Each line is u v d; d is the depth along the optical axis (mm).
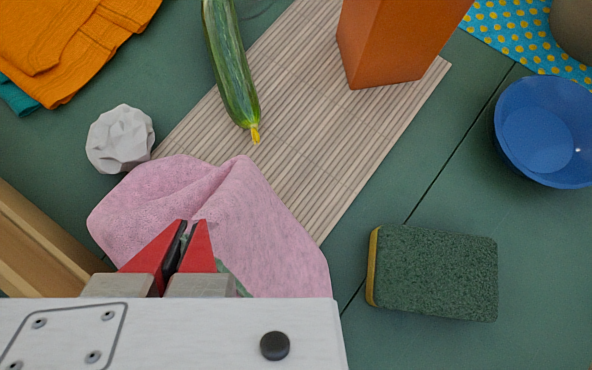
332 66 340
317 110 328
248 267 180
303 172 312
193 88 334
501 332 284
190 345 68
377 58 286
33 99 321
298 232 264
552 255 301
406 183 315
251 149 316
